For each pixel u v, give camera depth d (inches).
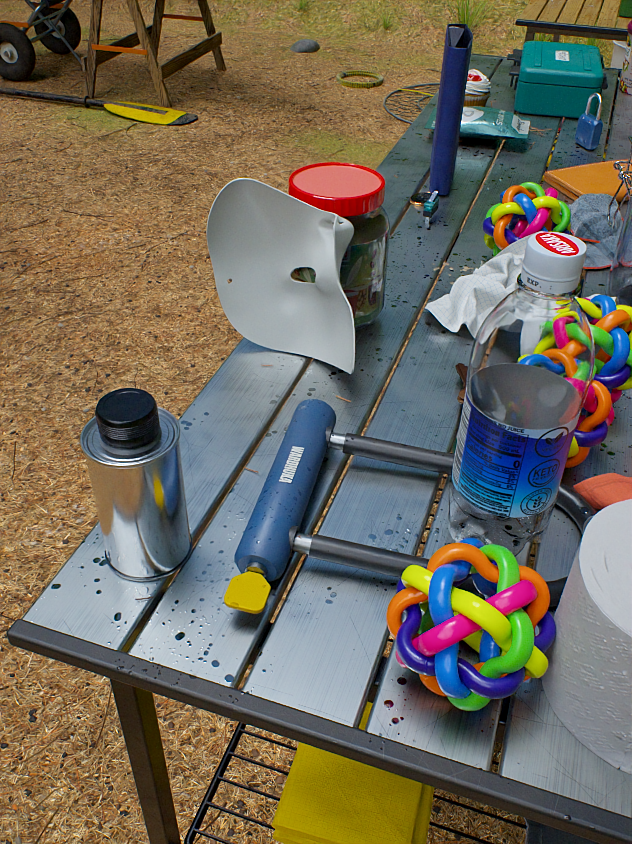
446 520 22.58
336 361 27.74
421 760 16.94
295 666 18.72
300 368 28.42
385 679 18.50
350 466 24.31
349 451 23.93
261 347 29.38
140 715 24.04
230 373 28.04
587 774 16.79
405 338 30.31
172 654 18.92
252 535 20.19
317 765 33.13
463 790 16.63
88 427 19.27
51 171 118.71
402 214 39.32
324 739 17.32
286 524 20.67
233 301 28.83
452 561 17.33
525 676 17.71
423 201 39.80
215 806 33.45
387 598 20.35
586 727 17.01
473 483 20.04
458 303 31.07
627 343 24.51
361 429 26.00
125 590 20.39
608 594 15.56
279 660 18.85
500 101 53.46
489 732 17.50
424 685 18.39
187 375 78.26
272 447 24.93
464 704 16.98
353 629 19.58
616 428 26.02
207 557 21.32
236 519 22.45
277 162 123.34
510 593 16.34
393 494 23.37
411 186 41.65
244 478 23.79
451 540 21.98
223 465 24.23
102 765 47.00
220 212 27.32
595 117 45.78
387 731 17.47
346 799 32.03
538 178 42.85
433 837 44.11
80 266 95.48
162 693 18.44
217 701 17.95
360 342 29.78
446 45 38.10
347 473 24.06
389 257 35.25
